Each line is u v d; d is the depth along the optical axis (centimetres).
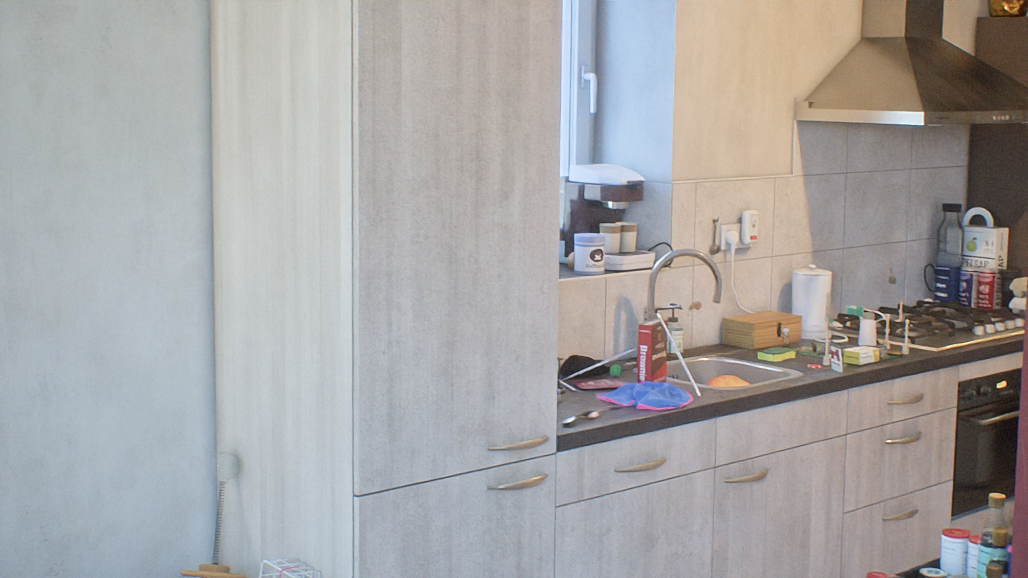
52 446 349.3
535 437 369.9
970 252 580.2
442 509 352.3
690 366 473.4
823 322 514.5
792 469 441.1
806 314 513.3
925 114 482.2
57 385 348.5
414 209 337.2
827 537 456.5
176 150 362.4
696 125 486.0
